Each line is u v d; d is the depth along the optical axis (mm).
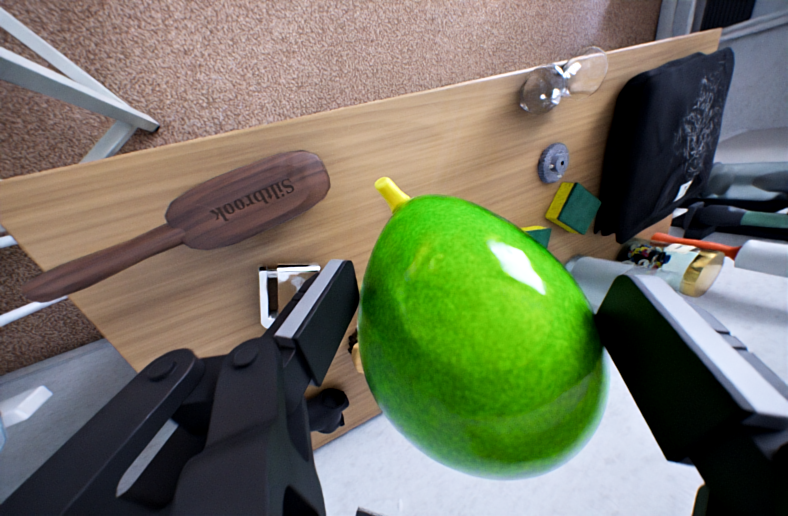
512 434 62
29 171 717
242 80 828
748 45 1203
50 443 524
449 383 65
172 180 209
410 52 989
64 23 658
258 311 256
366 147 258
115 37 698
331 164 251
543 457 65
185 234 189
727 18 1173
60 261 199
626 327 64
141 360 243
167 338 245
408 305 75
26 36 561
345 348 328
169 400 51
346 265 85
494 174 329
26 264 775
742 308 422
